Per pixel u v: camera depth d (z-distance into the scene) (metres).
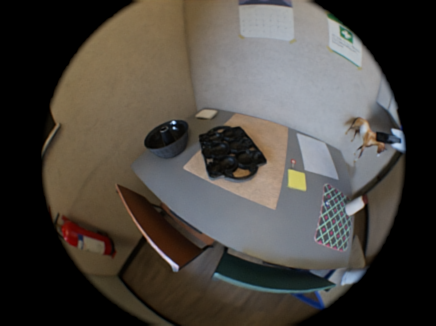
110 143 0.345
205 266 0.606
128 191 0.335
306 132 0.534
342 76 0.184
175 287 0.414
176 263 0.157
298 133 0.537
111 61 0.152
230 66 0.482
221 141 0.464
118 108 0.323
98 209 0.296
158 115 0.567
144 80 0.374
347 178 0.302
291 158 0.412
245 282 0.127
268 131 0.540
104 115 0.267
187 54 0.492
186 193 0.333
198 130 0.573
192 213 0.288
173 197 0.322
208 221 0.272
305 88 0.370
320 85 0.306
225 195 0.325
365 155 0.289
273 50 0.309
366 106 0.156
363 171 0.341
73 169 0.151
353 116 0.262
